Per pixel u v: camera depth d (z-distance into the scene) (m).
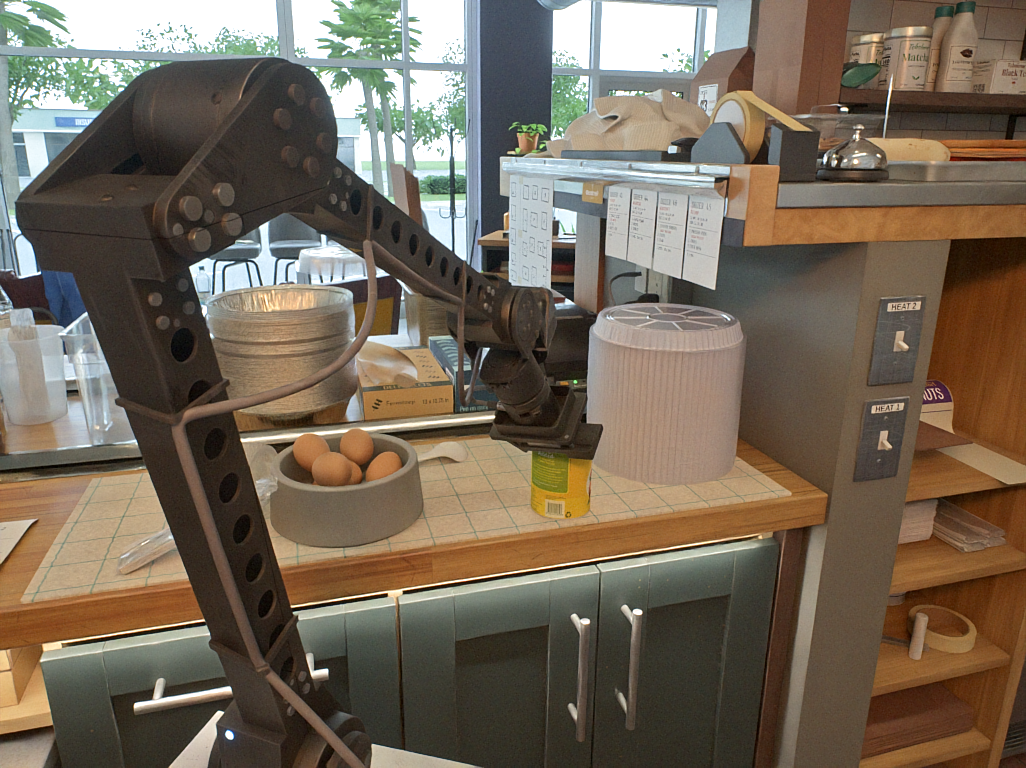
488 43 6.283
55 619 0.736
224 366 1.132
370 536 0.837
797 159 0.869
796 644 1.078
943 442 1.070
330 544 0.828
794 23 1.452
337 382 1.181
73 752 0.814
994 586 1.216
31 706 0.822
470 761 0.984
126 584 0.761
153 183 0.312
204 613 0.405
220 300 1.210
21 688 0.837
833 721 1.106
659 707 1.053
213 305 1.175
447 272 0.584
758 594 1.035
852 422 0.956
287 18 5.914
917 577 1.089
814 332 0.990
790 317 1.036
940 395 1.230
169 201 0.284
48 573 0.779
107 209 0.285
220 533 0.366
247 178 0.323
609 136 1.546
